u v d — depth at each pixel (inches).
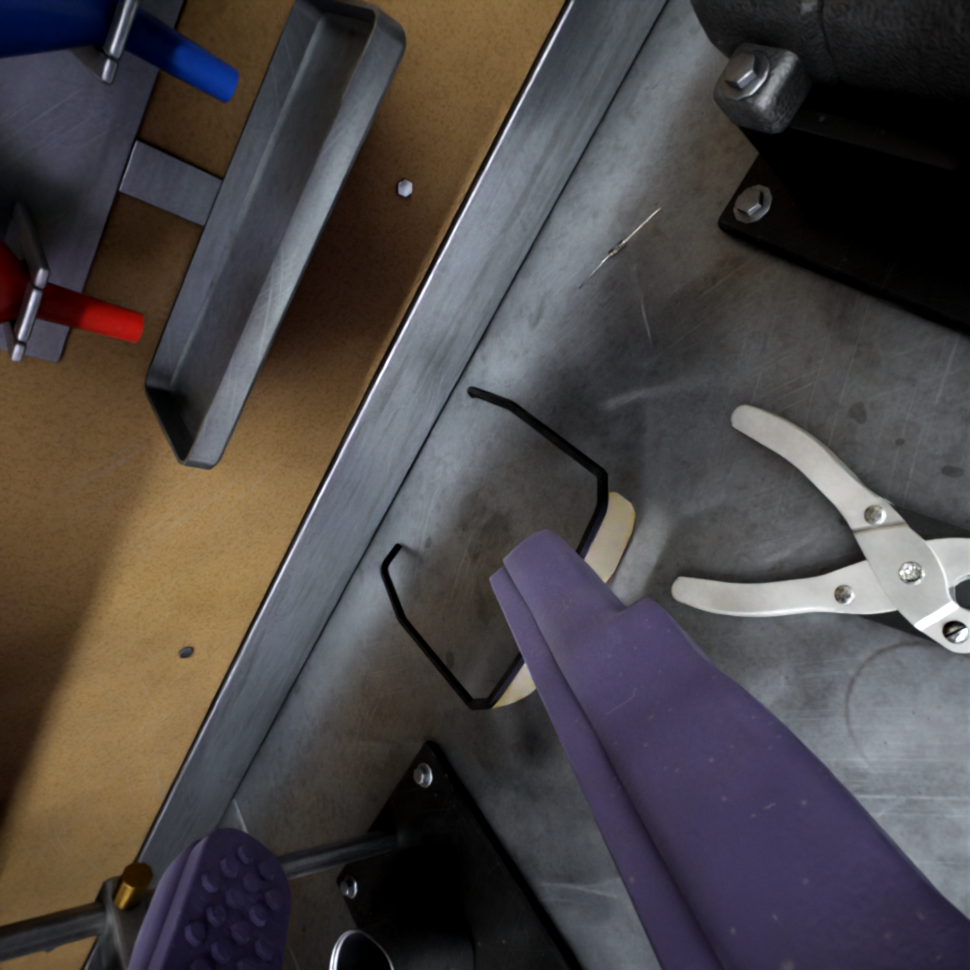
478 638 16.69
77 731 18.17
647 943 12.62
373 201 14.60
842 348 11.84
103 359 13.33
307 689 21.30
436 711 17.30
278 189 12.14
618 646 2.38
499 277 17.39
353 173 14.03
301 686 21.55
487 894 14.94
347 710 19.77
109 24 8.37
